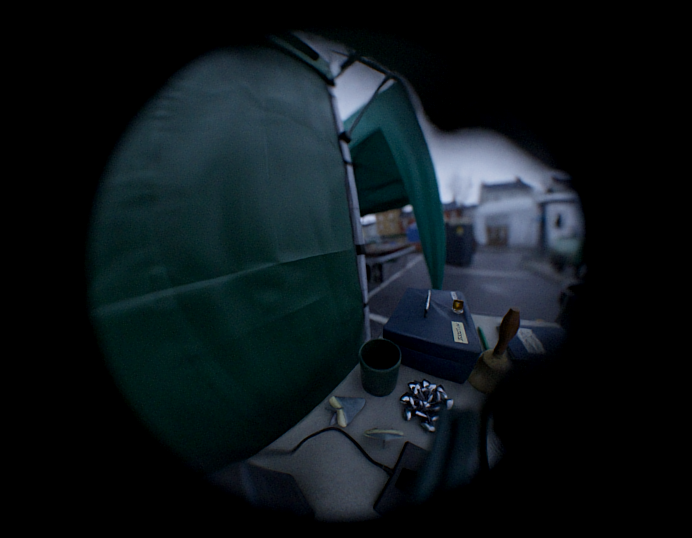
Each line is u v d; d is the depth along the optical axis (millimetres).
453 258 2979
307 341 317
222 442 114
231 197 176
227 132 138
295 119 244
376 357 219
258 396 202
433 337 169
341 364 434
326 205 350
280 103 200
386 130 590
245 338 201
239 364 185
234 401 164
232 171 167
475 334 139
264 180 217
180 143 94
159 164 80
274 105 193
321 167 331
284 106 210
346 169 415
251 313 214
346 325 444
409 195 659
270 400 221
